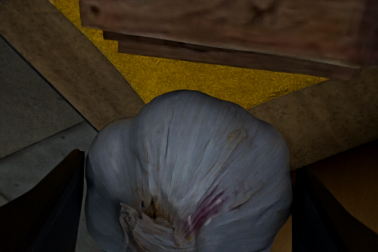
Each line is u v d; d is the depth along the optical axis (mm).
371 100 360
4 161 1921
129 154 168
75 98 398
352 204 358
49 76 389
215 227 161
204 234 161
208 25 155
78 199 174
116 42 362
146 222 153
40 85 1695
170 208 160
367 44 150
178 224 160
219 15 152
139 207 162
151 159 161
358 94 359
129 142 170
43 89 1703
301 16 149
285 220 174
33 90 1711
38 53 379
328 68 205
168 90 378
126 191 165
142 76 375
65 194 157
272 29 152
